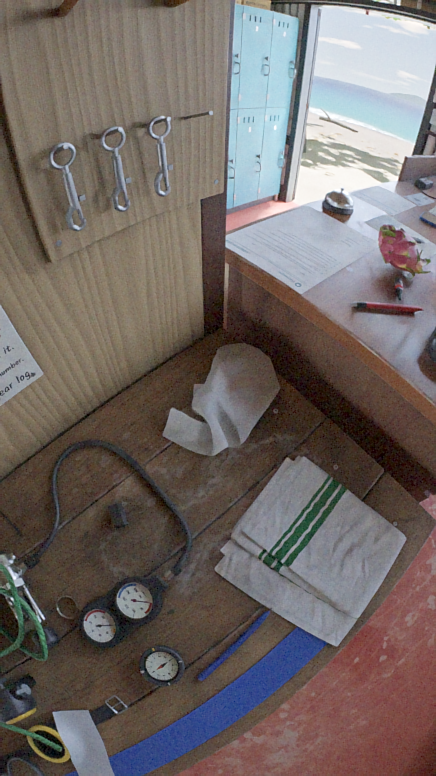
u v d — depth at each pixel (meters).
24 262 0.273
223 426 0.504
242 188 2.267
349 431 0.608
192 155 0.306
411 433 0.474
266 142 2.029
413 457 0.498
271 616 0.363
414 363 0.429
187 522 0.430
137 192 0.299
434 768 0.499
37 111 0.162
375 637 0.947
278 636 0.348
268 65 1.407
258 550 0.405
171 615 0.359
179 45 0.181
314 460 0.485
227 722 0.275
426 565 1.094
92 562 0.389
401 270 0.559
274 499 0.443
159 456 0.480
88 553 0.395
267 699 0.297
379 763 0.594
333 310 0.477
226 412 0.500
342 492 0.444
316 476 0.456
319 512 0.433
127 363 0.511
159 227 0.370
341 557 0.398
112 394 0.535
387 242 0.494
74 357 0.418
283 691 0.303
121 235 0.340
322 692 0.834
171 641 0.340
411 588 1.046
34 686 0.272
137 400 0.530
